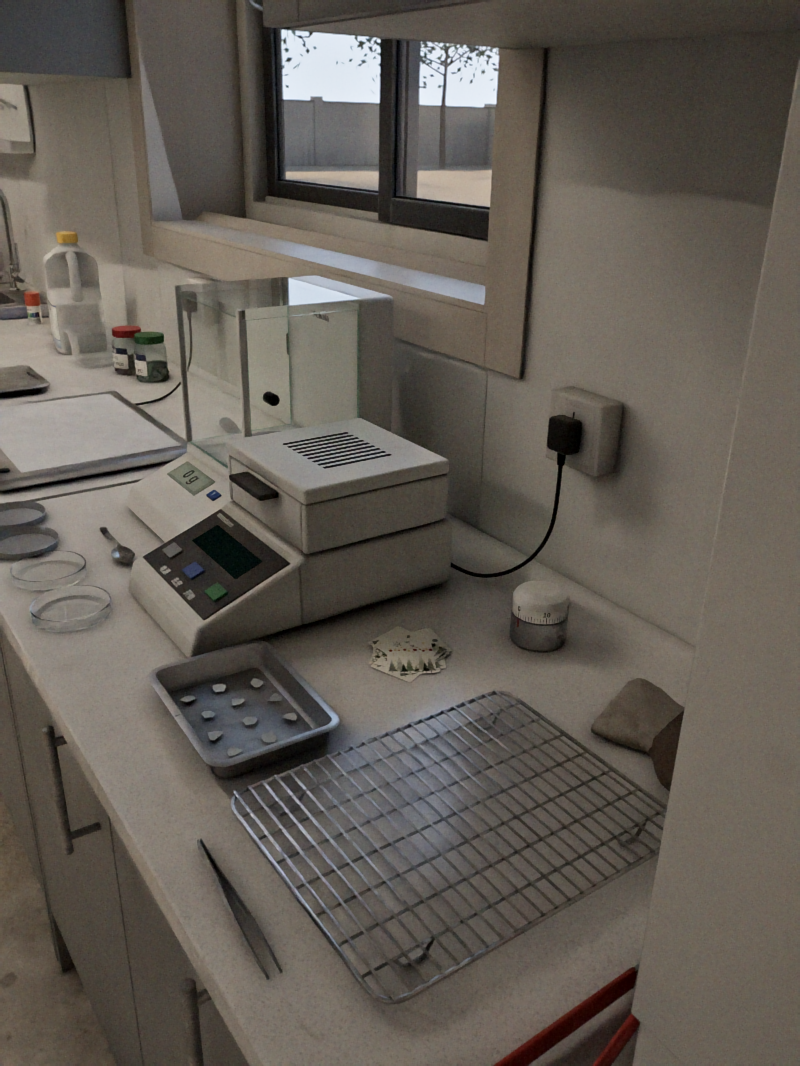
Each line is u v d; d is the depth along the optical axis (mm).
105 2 1904
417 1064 555
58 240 2157
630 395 1019
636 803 775
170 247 2008
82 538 1238
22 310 2657
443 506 1079
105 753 820
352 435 1131
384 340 1241
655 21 743
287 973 612
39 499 1368
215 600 971
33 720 1293
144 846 716
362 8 740
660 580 1042
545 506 1178
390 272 1425
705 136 873
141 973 1031
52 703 897
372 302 1210
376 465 1034
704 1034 397
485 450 1256
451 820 751
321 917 656
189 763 810
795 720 323
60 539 1234
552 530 1177
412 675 944
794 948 345
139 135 2016
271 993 598
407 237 1671
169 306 2110
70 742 861
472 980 610
